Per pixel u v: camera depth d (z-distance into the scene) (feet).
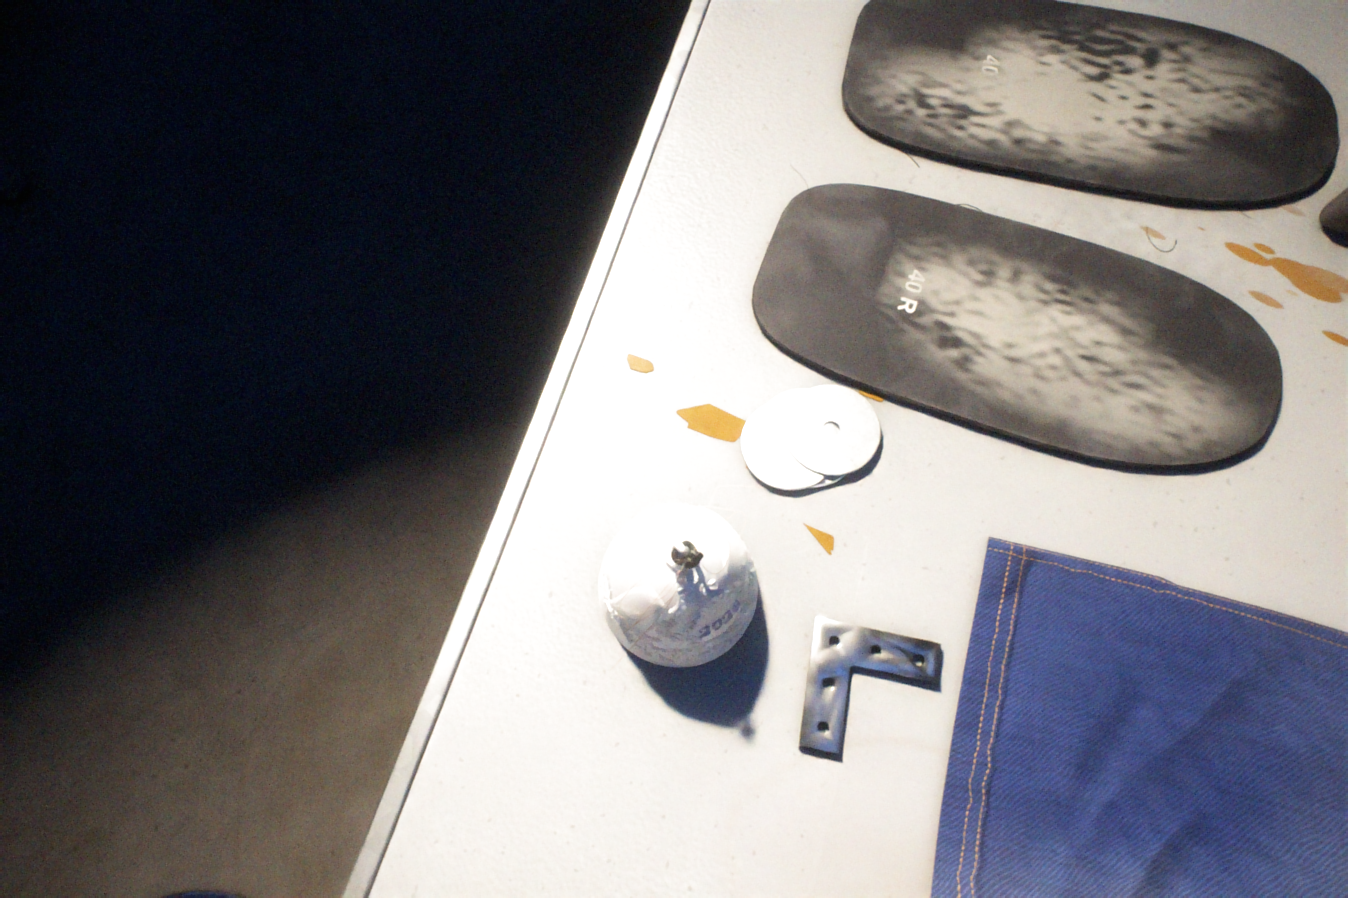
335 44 5.108
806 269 1.724
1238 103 1.837
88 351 4.512
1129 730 1.463
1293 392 1.662
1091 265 1.724
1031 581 1.539
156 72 5.042
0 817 3.846
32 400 4.430
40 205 4.774
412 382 4.459
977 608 1.525
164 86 5.014
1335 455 1.624
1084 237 1.765
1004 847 1.409
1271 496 1.600
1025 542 1.574
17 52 5.071
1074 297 1.702
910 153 1.829
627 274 1.744
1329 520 1.587
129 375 4.471
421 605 4.109
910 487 1.606
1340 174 1.805
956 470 1.616
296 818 3.831
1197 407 1.630
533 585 1.550
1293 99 1.838
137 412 4.410
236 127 4.932
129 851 3.798
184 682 4.008
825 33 1.923
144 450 4.348
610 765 1.458
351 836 3.808
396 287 4.627
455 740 1.471
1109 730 1.463
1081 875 1.397
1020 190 1.800
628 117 4.957
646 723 1.478
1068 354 1.663
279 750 3.916
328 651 4.046
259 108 4.971
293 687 3.998
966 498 1.599
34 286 4.625
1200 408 1.631
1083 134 1.817
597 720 1.480
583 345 1.696
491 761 1.461
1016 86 1.852
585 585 1.550
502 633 1.525
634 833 1.427
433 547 4.194
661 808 1.438
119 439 4.366
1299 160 1.793
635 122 4.947
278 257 4.680
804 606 1.538
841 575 1.555
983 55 1.878
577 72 5.051
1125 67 1.867
